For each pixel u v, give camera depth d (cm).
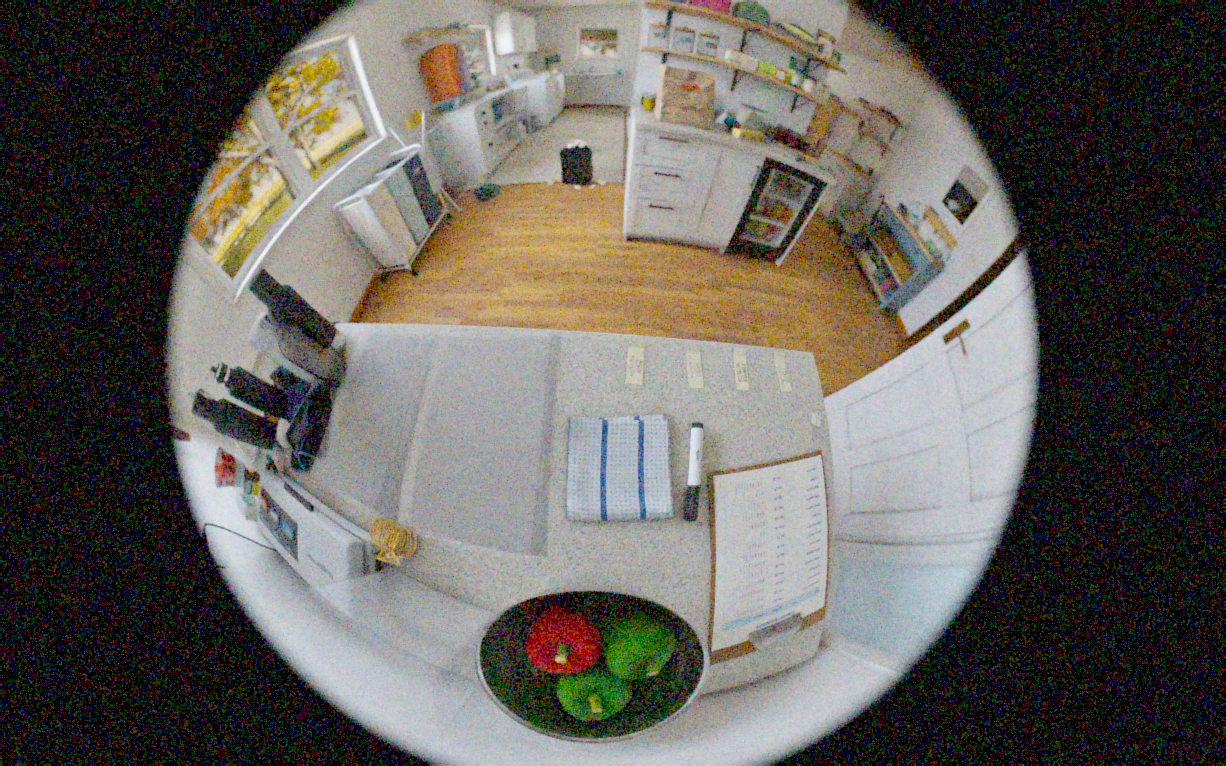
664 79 80.6
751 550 26.5
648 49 76.7
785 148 109.8
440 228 198.3
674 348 40.7
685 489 31.3
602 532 28.9
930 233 99.9
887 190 140.9
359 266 144.4
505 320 151.1
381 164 131.8
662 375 38.6
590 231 189.0
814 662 14.1
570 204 207.5
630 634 17.0
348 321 141.6
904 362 65.5
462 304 156.8
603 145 283.7
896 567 41.4
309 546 16.1
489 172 242.6
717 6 43.9
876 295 181.1
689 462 33.0
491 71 223.7
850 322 160.3
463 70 128.5
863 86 95.1
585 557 27.3
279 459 25.4
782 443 33.7
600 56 308.3
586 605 23.8
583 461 32.4
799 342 148.9
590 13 209.8
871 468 74.7
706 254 181.4
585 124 340.6
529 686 14.1
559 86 314.0
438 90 135.1
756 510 29.0
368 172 121.9
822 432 34.1
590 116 372.8
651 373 38.7
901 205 116.7
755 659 17.6
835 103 154.7
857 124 141.6
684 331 149.6
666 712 10.2
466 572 25.0
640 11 62.1
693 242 183.7
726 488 30.6
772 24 47.0
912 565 33.5
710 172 123.1
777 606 21.6
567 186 223.9
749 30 55.3
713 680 16.6
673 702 11.2
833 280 181.9
